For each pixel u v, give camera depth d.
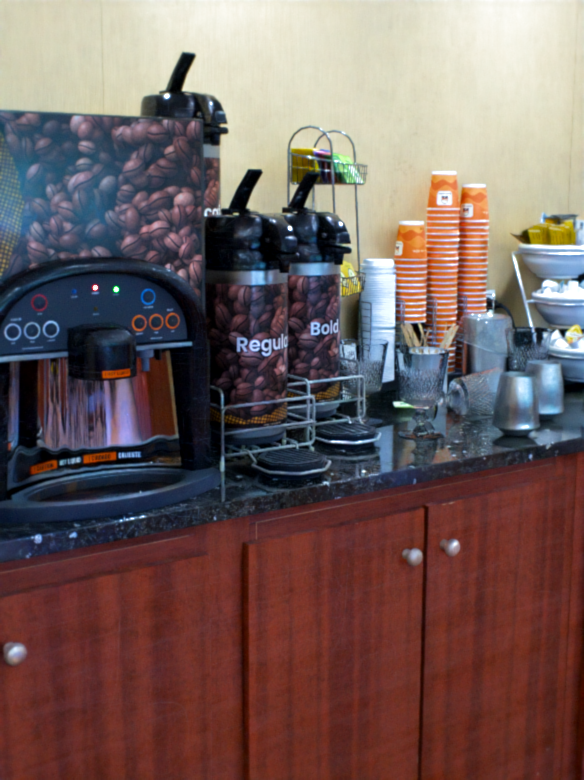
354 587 1.825
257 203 2.374
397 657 1.906
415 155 2.606
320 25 2.398
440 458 1.916
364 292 2.486
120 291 1.635
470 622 2.000
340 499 1.805
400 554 1.874
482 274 2.641
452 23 2.610
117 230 1.622
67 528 1.507
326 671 1.817
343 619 1.822
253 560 1.697
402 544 1.873
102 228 1.608
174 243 1.679
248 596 1.703
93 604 1.548
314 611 1.783
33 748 1.528
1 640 1.476
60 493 1.659
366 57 2.481
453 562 1.951
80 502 1.549
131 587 1.579
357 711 1.871
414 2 2.536
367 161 2.527
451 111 2.650
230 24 2.271
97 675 1.569
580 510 2.160
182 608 1.635
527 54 2.765
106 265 1.584
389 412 2.322
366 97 2.498
